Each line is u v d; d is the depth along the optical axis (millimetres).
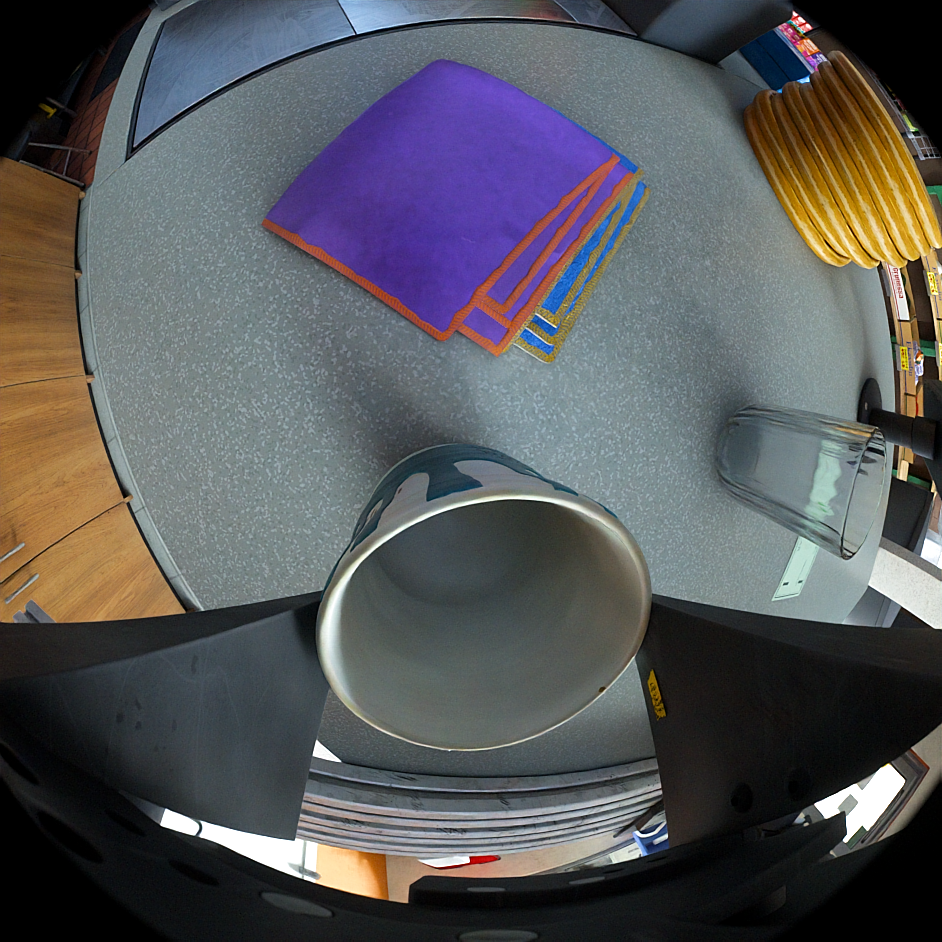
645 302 161
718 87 120
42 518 485
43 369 533
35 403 499
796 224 157
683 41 93
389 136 111
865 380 211
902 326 641
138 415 134
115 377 126
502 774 238
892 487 797
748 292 168
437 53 106
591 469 177
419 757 216
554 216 132
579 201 132
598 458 177
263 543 161
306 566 167
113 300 114
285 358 143
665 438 180
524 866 1293
